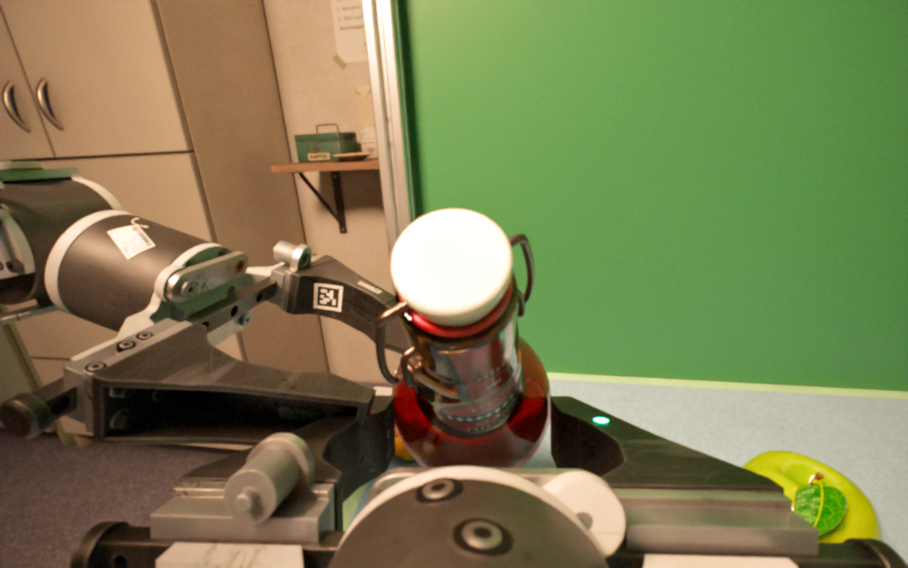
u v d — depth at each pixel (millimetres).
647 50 397
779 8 368
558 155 444
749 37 379
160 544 95
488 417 140
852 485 270
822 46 372
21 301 198
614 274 478
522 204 469
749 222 433
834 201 413
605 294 488
